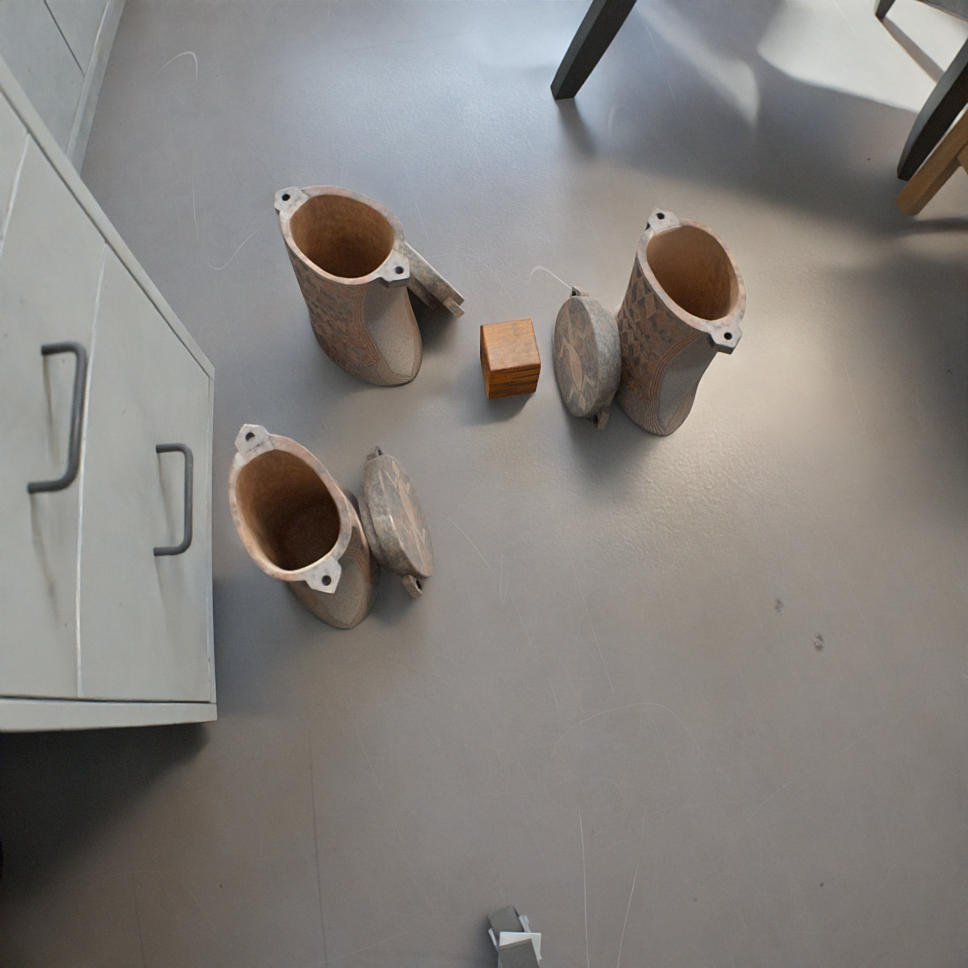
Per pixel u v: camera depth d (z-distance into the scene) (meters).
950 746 0.901
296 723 0.901
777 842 0.872
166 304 0.774
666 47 1.175
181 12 1.190
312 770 0.887
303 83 1.140
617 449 0.994
